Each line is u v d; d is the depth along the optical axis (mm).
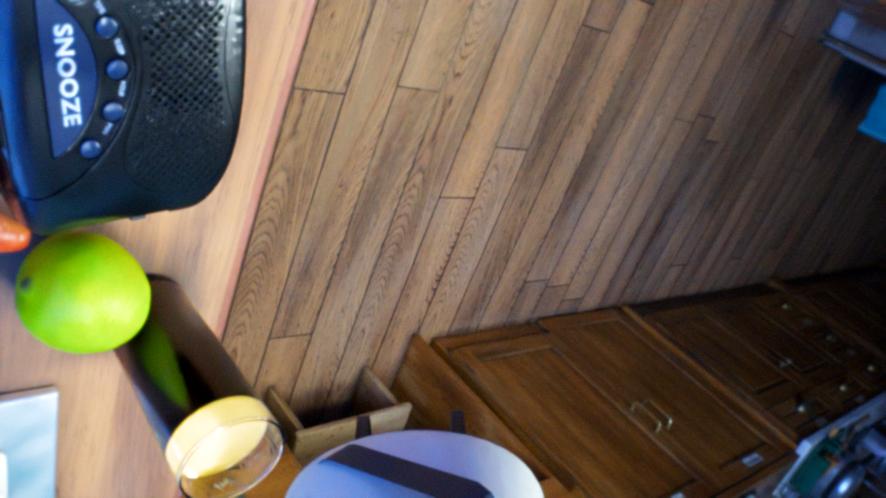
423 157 1935
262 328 1928
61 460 503
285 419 2005
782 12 2610
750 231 3540
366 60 1656
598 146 2378
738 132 2906
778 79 2869
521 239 2408
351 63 1636
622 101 2321
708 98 2624
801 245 4121
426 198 2029
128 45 314
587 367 2555
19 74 293
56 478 509
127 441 532
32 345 440
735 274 3730
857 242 4809
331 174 1781
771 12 2565
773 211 3582
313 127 1672
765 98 2889
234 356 1923
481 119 1985
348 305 2081
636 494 2049
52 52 295
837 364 3347
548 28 1943
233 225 483
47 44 292
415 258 2142
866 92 3503
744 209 3352
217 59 346
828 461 2590
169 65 347
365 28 1606
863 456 3281
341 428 2016
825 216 4109
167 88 347
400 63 1718
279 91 448
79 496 532
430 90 1820
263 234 1757
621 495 2022
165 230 454
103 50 308
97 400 494
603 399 2426
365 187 1871
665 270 3194
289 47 435
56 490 515
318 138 1698
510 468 201
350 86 1670
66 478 515
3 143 309
